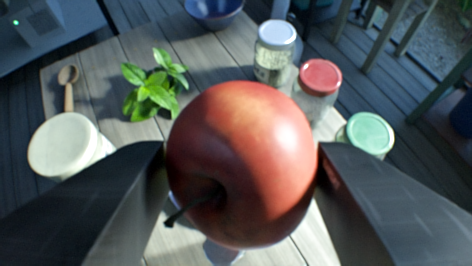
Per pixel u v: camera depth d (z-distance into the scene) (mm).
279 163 74
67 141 376
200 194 94
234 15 576
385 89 1516
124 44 620
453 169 1251
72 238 53
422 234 53
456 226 55
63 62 601
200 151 78
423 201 65
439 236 52
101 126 505
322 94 388
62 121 394
